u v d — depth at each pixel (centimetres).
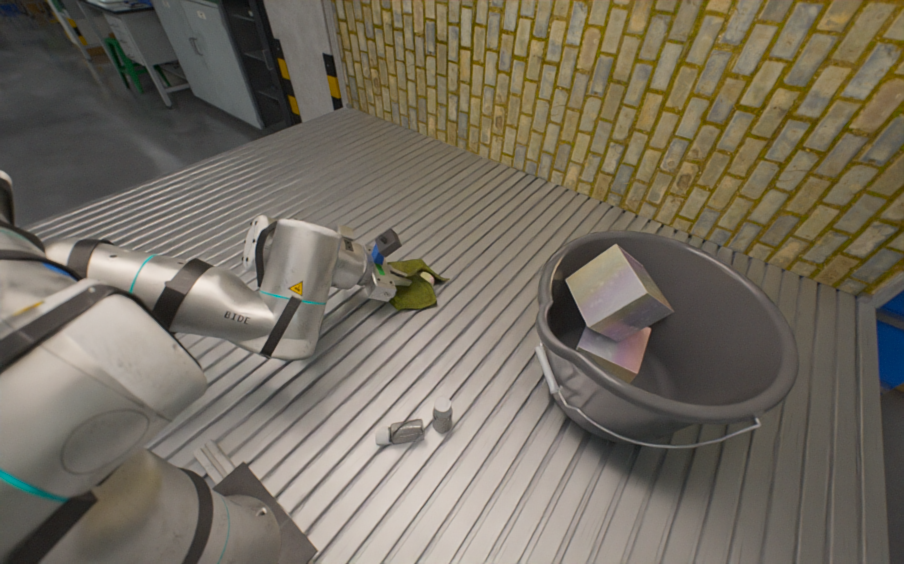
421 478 58.5
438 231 104.3
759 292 55.0
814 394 69.9
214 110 358.7
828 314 84.0
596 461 60.7
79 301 23.3
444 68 123.7
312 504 55.7
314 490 58.1
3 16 624.3
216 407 66.1
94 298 23.5
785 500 57.2
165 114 350.0
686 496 57.3
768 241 93.3
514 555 51.7
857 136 73.4
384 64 139.0
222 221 104.6
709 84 83.1
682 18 79.7
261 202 111.5
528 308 85.3
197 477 38.3
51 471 20.9
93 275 45.8
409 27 123.2
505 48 107.2
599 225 106.3
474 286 88.3
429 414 65.9
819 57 70.7
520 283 89.3
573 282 63.2
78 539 25.1
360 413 67.0
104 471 23.9
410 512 55.2
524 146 121.5
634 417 50.2
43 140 308.2
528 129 117.1
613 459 61.0
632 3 83.6
